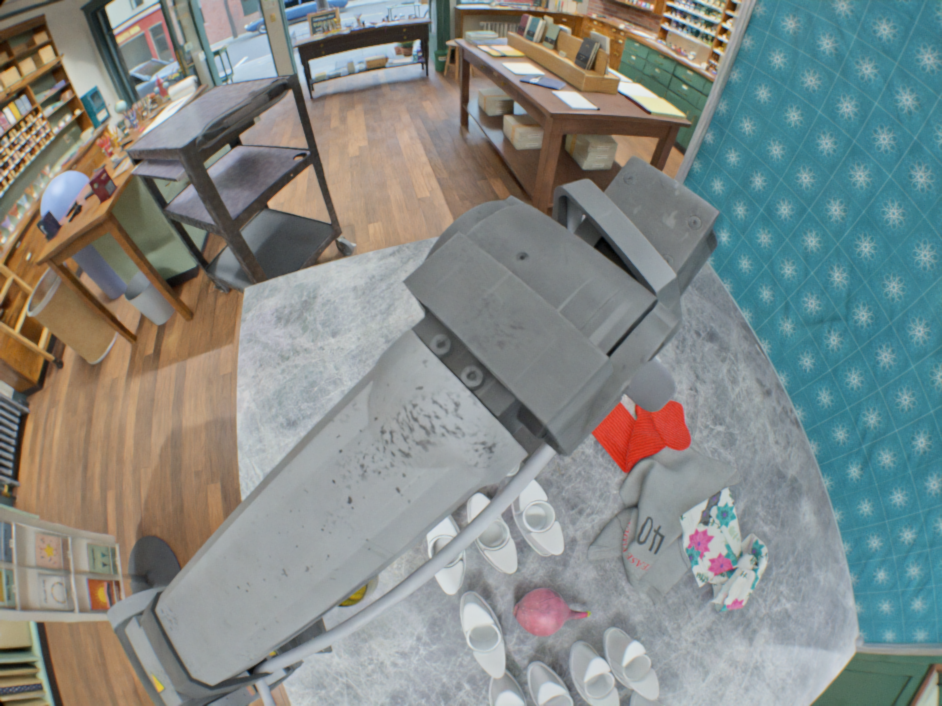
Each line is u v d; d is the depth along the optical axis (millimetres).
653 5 2340
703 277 765
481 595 446
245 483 506
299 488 94
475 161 2373
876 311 351
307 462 97
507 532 443
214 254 1918
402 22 2785
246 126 949
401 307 688
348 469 94
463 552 474
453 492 93
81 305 1252
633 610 426
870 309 364
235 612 82
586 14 3182
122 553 980
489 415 89
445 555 130
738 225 650
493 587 453
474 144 2509
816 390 523
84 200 968
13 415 1054
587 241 145
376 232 1974
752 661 343
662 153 1612
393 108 2912
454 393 88
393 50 4315
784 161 462
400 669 380
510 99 2265
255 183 1206
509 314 89
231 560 89
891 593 251
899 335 307
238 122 856
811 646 324
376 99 3067
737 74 464
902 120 177
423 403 88
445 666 386
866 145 269
